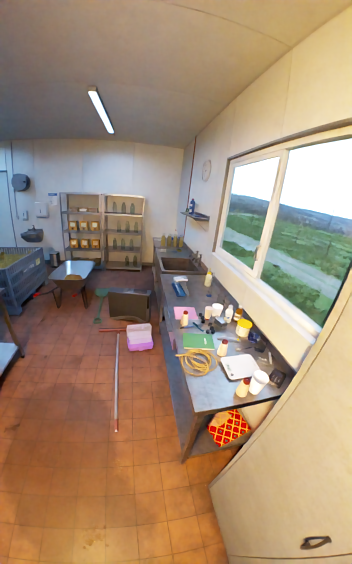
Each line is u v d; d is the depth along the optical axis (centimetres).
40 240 410.7
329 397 37.9
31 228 403.5
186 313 138.7
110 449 123.9
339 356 37.0
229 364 108.2
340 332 37.4
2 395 140.7
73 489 92.9
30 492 83.0
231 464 79.4
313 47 67.2
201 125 254.4
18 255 307.3
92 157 368.5
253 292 143.7
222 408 84.3
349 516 23.7
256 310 144.1
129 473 110.4
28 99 164.9
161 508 92.0
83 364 196.6
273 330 123.4
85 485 97.2
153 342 246.3
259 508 53.2
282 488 45.5
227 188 200.2
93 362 201.7
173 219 467.6
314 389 42.6
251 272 157.8
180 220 428.8
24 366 176.6
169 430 145.4
